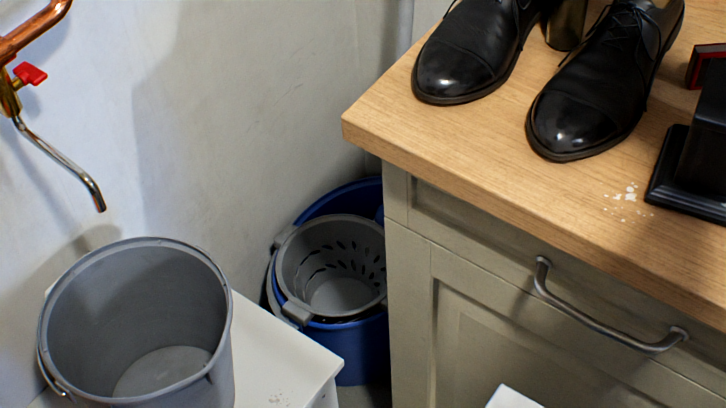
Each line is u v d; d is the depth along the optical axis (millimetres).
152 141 1324
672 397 1022
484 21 1022
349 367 1713
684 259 863
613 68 962
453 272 1135
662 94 1010
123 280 1276
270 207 1694
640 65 967
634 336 991
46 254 1238
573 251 910
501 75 1023
